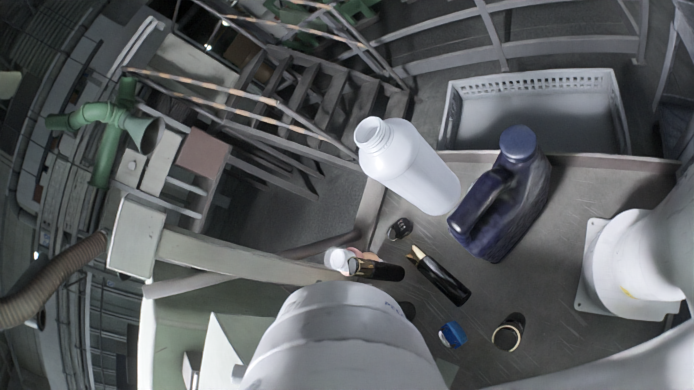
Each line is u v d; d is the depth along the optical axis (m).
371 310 0.083
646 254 0.084
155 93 1.659
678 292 0.051
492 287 0.310
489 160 0.374
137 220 0.206
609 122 0.473
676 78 0.500
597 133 0.499
